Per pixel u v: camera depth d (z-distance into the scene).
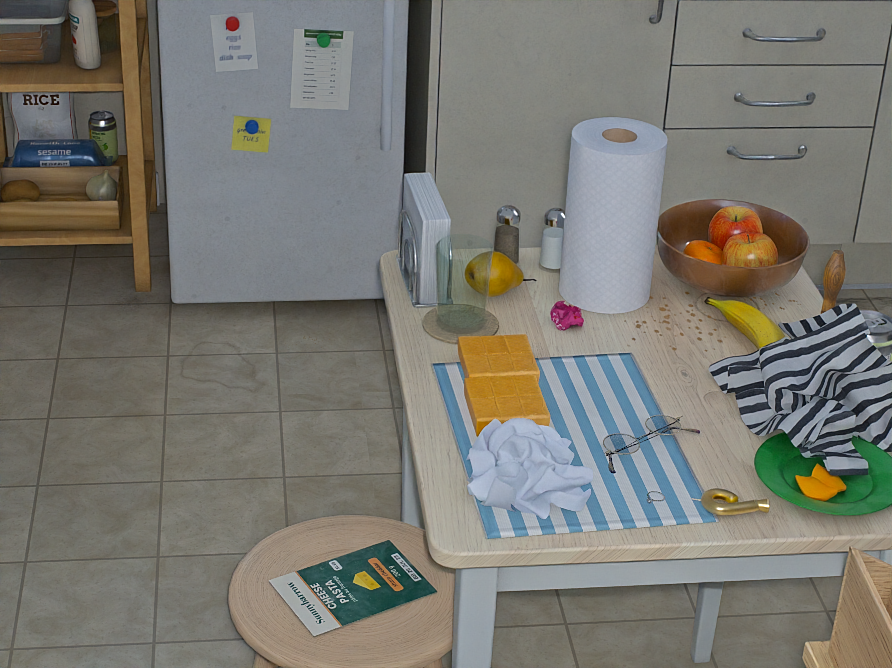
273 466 3.156
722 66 3.480
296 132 3.428
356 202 3.525
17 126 3.889
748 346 2.146
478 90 3.442
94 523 2.979
